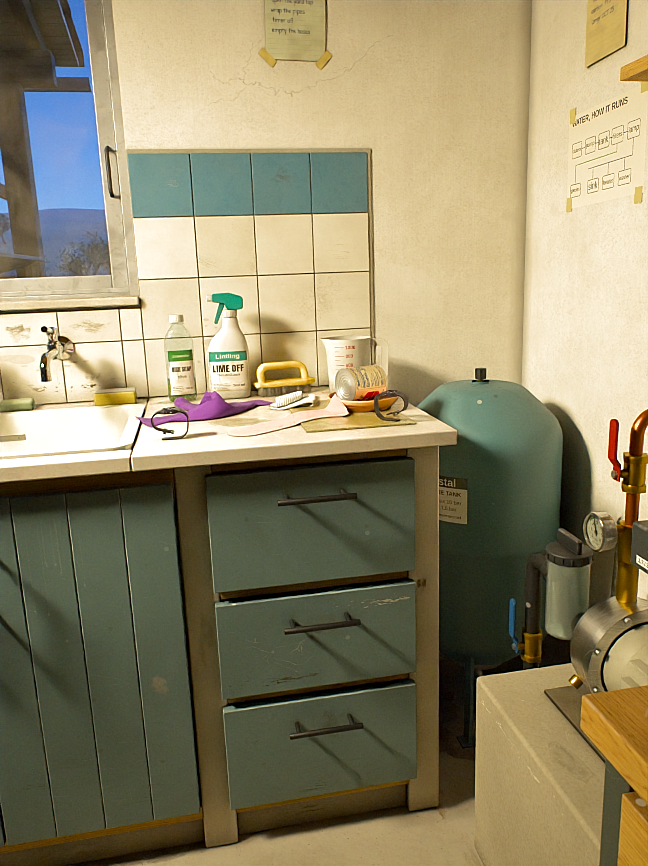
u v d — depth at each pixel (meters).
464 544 1.630
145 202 1.711
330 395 1.578
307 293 1.832
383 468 1.344
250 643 1.369
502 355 1.980
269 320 1.828
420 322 1.914
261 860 1.439
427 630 1.462
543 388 1.885
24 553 1.248
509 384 1.712
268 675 1.391
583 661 1.180
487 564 1.626
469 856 1.430
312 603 1.376
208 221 1.748
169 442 1.314
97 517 1.259
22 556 1.249
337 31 1.718
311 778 1.460
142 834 1.459
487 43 1.791
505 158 1.863
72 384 1.769
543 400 1.890
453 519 1.627
